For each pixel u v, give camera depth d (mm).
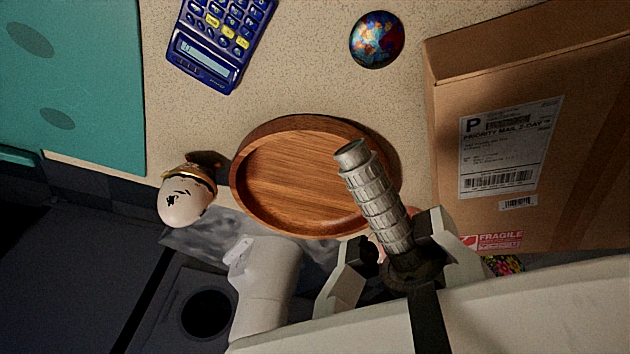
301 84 341
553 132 276
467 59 255
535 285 87
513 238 398
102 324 1790
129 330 2023
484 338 87
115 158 438
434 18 287
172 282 2048
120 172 467
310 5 284
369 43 294
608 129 271
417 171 432
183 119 387
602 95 249
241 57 312
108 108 376
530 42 244
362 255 156
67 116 389
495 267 494
